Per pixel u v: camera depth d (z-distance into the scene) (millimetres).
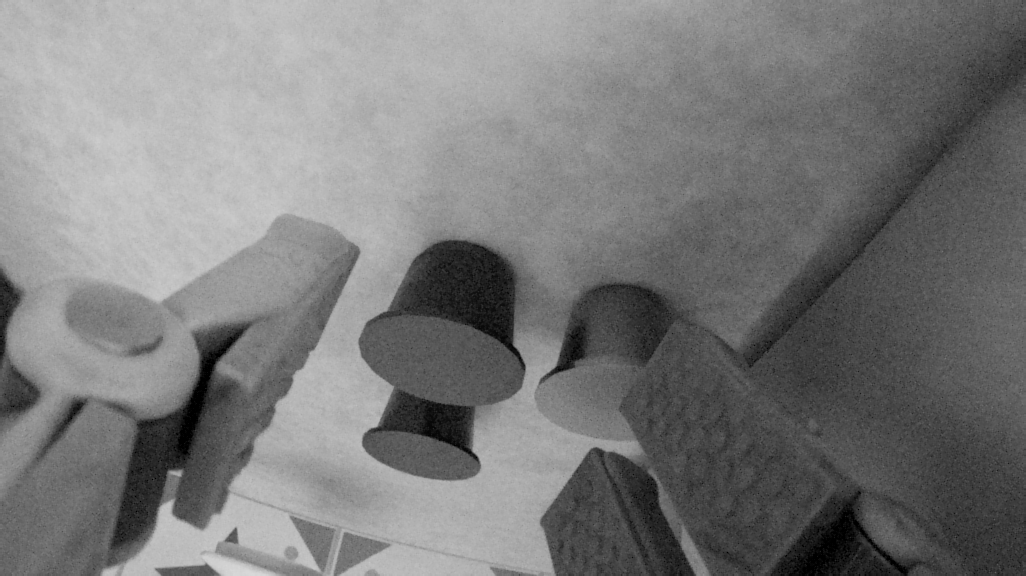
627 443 210
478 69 101
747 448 66
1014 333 63
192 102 113
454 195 127
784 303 138
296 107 112
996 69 80
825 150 102
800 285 132
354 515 356
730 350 88
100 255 167
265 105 113
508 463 240
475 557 396
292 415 238
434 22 95
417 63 102
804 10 82
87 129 122
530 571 404
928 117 91
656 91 100
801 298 136
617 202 122
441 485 276
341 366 195
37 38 101
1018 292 63
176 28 98
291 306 58
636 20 90
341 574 371
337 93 109
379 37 98
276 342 50
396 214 134
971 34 77
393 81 105
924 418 76
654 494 95
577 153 113
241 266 59
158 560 338
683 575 73
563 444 217
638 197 120
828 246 121
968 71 82
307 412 232
